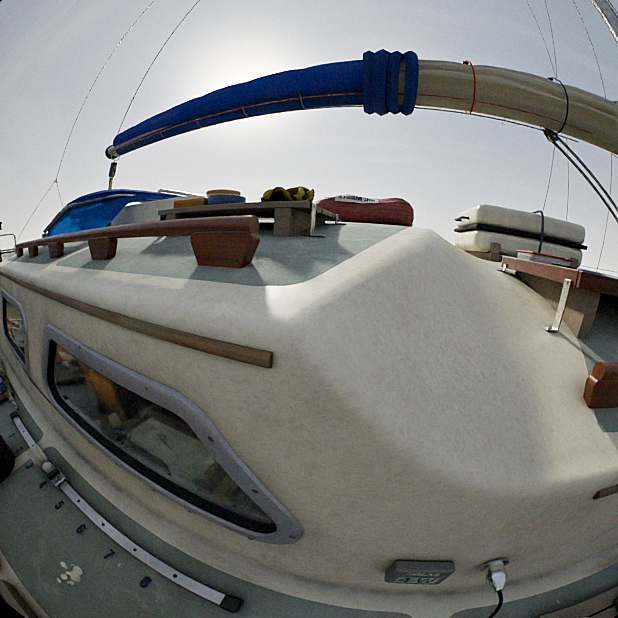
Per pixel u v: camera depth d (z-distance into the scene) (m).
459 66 0.615
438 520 0.178
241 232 0.308
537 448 0.194
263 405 0.213
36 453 0.281
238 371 0.216
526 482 0.164
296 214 0.480
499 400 0.245
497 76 0.577
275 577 0.238
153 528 0.289
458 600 0.152
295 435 0.208
